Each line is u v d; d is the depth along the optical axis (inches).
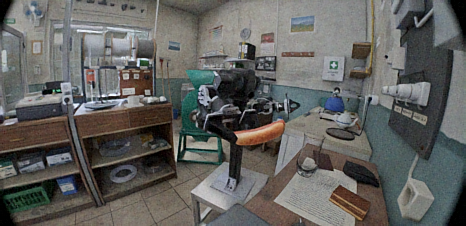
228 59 117.37
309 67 82.73
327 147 29.99
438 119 5.61
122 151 45.13
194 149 89.05
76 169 32.16
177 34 142.41
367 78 48.18
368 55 49.72
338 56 69.41
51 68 69.68
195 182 60.24
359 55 55.10
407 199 6.39
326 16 69.04
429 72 6.99
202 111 19.43
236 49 122.23
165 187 54.50
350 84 67.23
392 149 13.82
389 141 15.57
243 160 81.57
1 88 31.29
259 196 13.86
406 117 10.90
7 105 36.19
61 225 24.42
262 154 89.30
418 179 6.68
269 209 12.10
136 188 48.63
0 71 29.72
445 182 3.78
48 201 26.04
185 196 51.24
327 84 76.56
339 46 67.90
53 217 24.96
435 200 4.08
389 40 20.23
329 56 69.84
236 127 31.78
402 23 9.98
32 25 49.19
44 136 23.47
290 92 94.34
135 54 54.90
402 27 10.70
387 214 9.26
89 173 34.85
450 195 3.06
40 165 26.12
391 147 14.32
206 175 65.98
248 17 108.21
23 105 19.13
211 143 101.25
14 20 37.70
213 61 145.54
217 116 12.83
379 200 11.02
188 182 59.69
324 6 68.25
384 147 17.01
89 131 33.11
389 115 17.81
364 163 18.96
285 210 11.87
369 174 15.07
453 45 2.70
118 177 47.15
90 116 32.78
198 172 67.70
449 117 4.65
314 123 42.44
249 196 32.38
